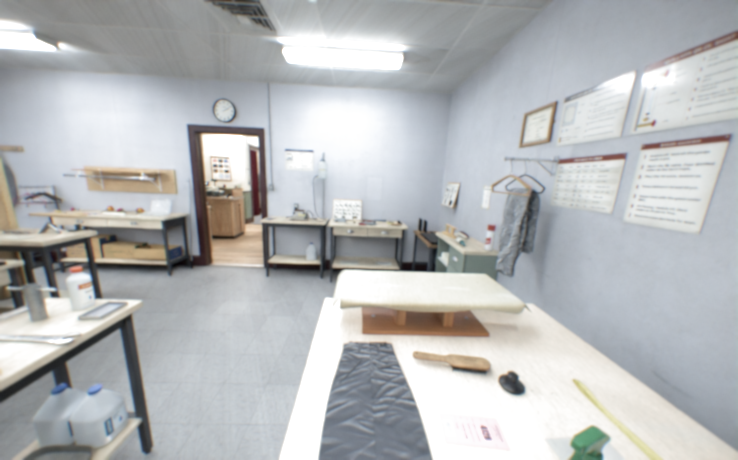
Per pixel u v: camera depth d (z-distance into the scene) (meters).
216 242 5.401
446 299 0.949
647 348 1.096
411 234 4.024
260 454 1.355
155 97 3.511
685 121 0.993
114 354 2.032
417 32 2.167
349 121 3.646
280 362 2.026
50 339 0.906
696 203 0.952
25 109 3.497
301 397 0.703
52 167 3.665
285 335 2.370
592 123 1.392
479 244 2.483
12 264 1.856
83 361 1.945
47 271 2.026
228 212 5.538
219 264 4.112
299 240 3.994
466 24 2.028
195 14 2.055
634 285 1.157
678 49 1.027
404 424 0.627
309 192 3.842
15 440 1.378
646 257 1.113
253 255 4.651
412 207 3.934
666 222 1.042
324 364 0.831
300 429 0.614
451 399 0.718
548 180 1.706
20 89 3.445
